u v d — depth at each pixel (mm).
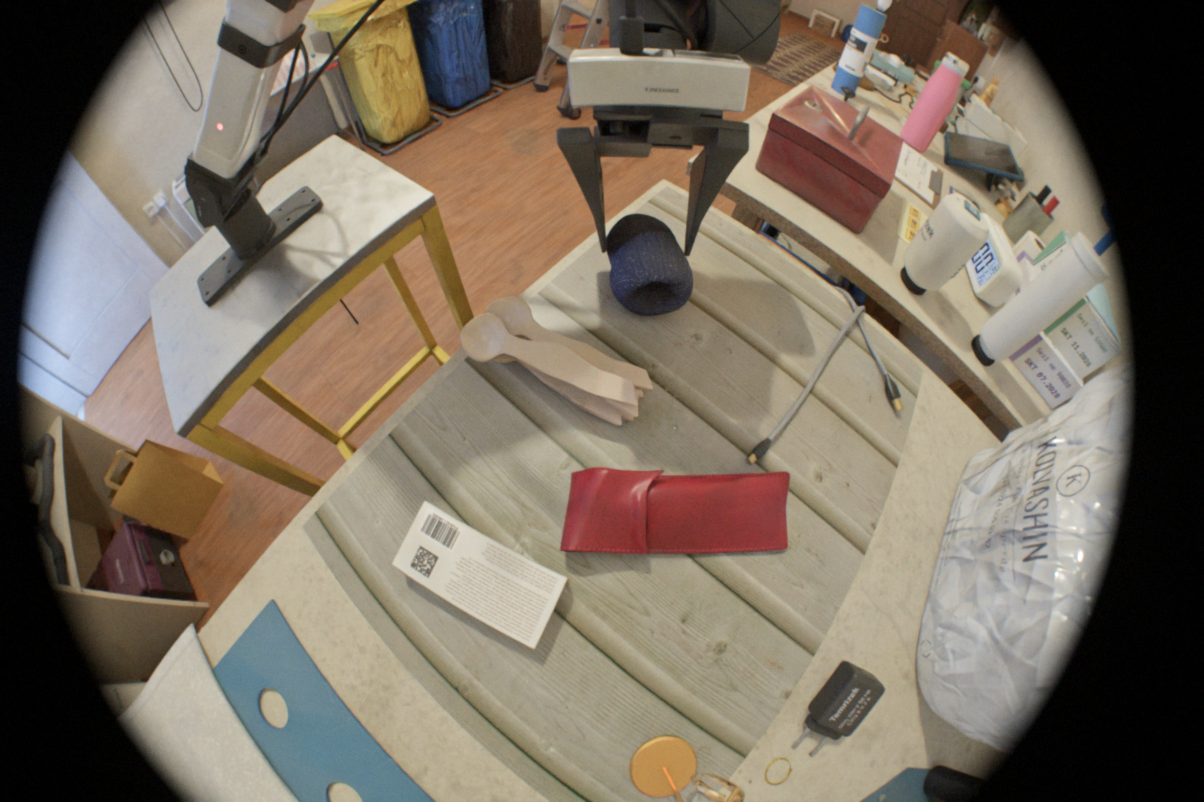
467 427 290
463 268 1351
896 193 461
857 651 212
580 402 286
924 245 316
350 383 1149
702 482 256
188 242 1386
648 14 187
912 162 515
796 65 2593
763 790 172
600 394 266
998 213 497
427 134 1803
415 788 171
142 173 978
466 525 238
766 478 257
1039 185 495
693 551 246
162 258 1291
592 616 233
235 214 319
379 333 1231
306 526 251
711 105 160
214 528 914
